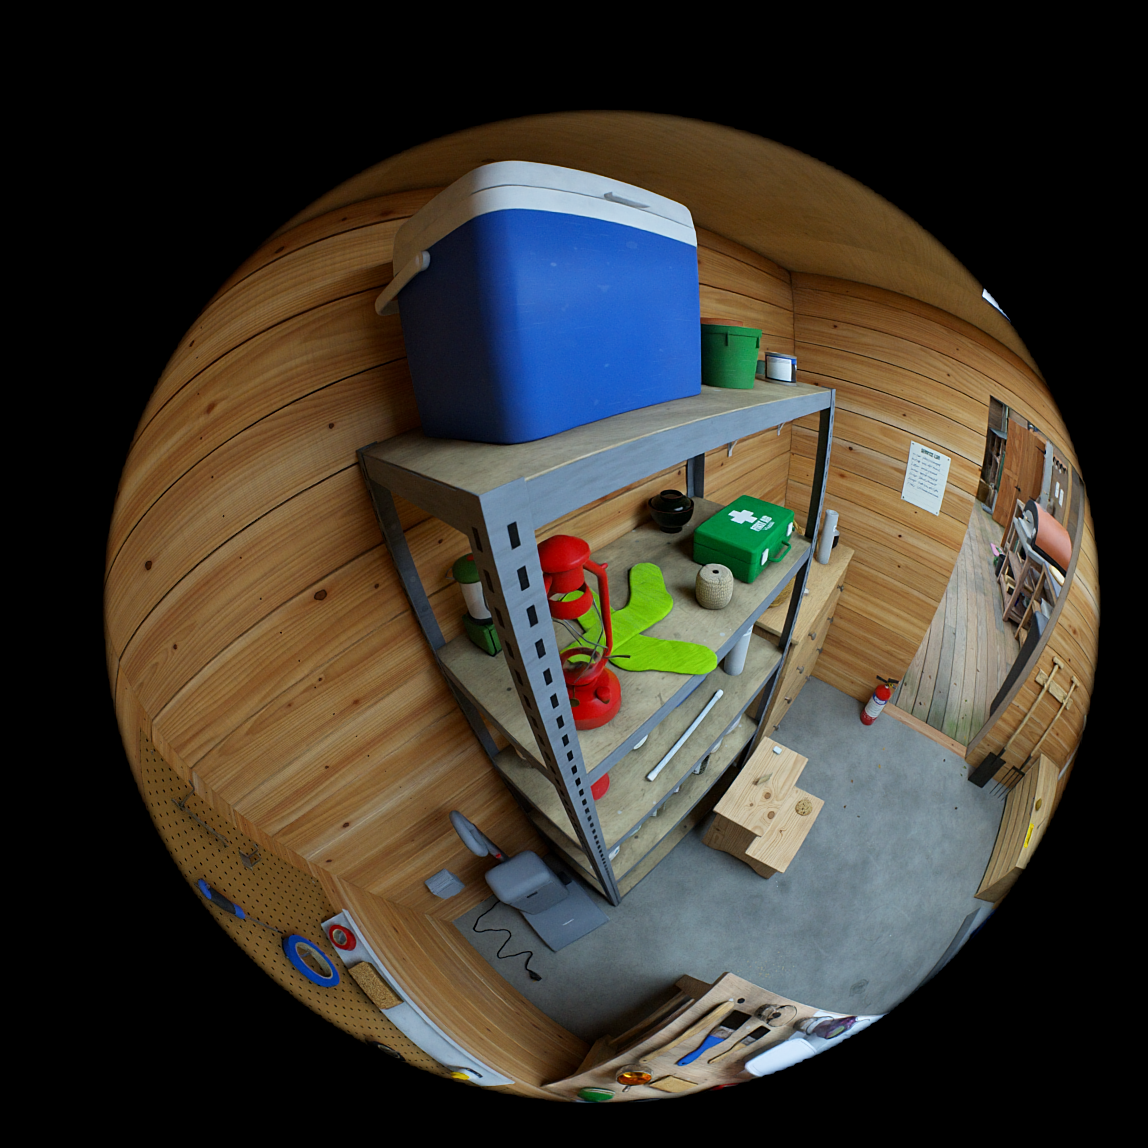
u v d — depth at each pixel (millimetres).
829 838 1466
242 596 428
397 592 665
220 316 167
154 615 274
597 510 959
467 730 934
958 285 303
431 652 762
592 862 834
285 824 579
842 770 1751
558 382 340
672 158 269
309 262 246
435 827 982
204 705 393
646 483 1050
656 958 1151
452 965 838
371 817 785
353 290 345
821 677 2249
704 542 879
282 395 359
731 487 1403
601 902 1405
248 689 473
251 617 451
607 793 933
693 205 526
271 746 532
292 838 598
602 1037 784
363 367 438
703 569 783
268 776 533
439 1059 192
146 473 185
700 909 1325
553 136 178
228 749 446
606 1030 837
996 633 2229
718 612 789
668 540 1016
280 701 534
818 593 1458
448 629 785
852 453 1472
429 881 1031
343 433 470
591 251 277
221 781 430
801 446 1659
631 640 737
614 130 164
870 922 1009
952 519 1202
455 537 713
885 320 951
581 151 249
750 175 283
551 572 445
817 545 1734
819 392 650
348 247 279
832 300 1076
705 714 1082
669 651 708
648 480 1047
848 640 1981
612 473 335
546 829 1246
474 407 355
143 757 164
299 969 198
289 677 540
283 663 524
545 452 325
